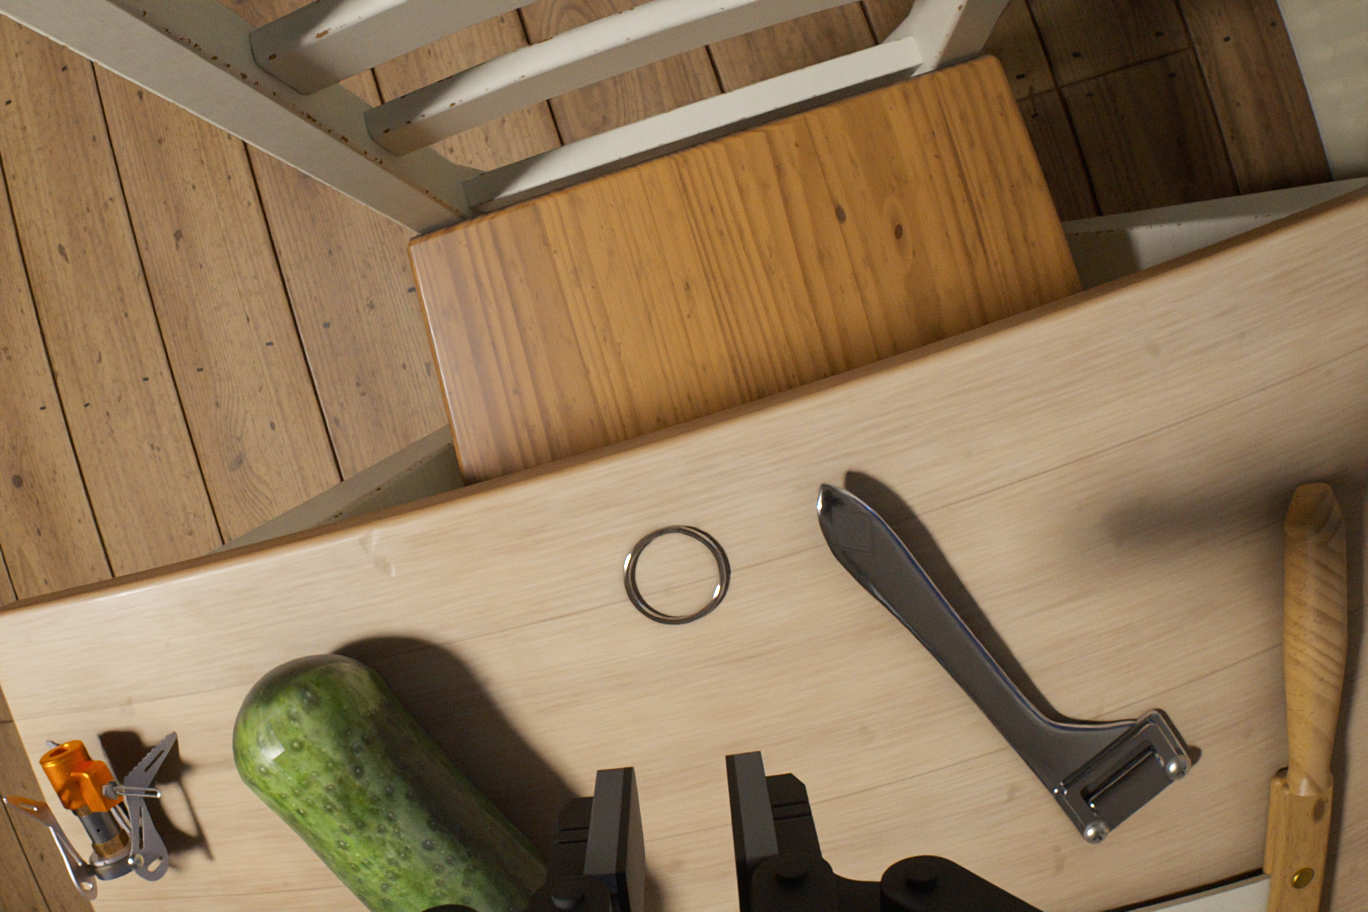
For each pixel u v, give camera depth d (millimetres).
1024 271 534
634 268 596
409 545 328
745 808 150
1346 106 663
